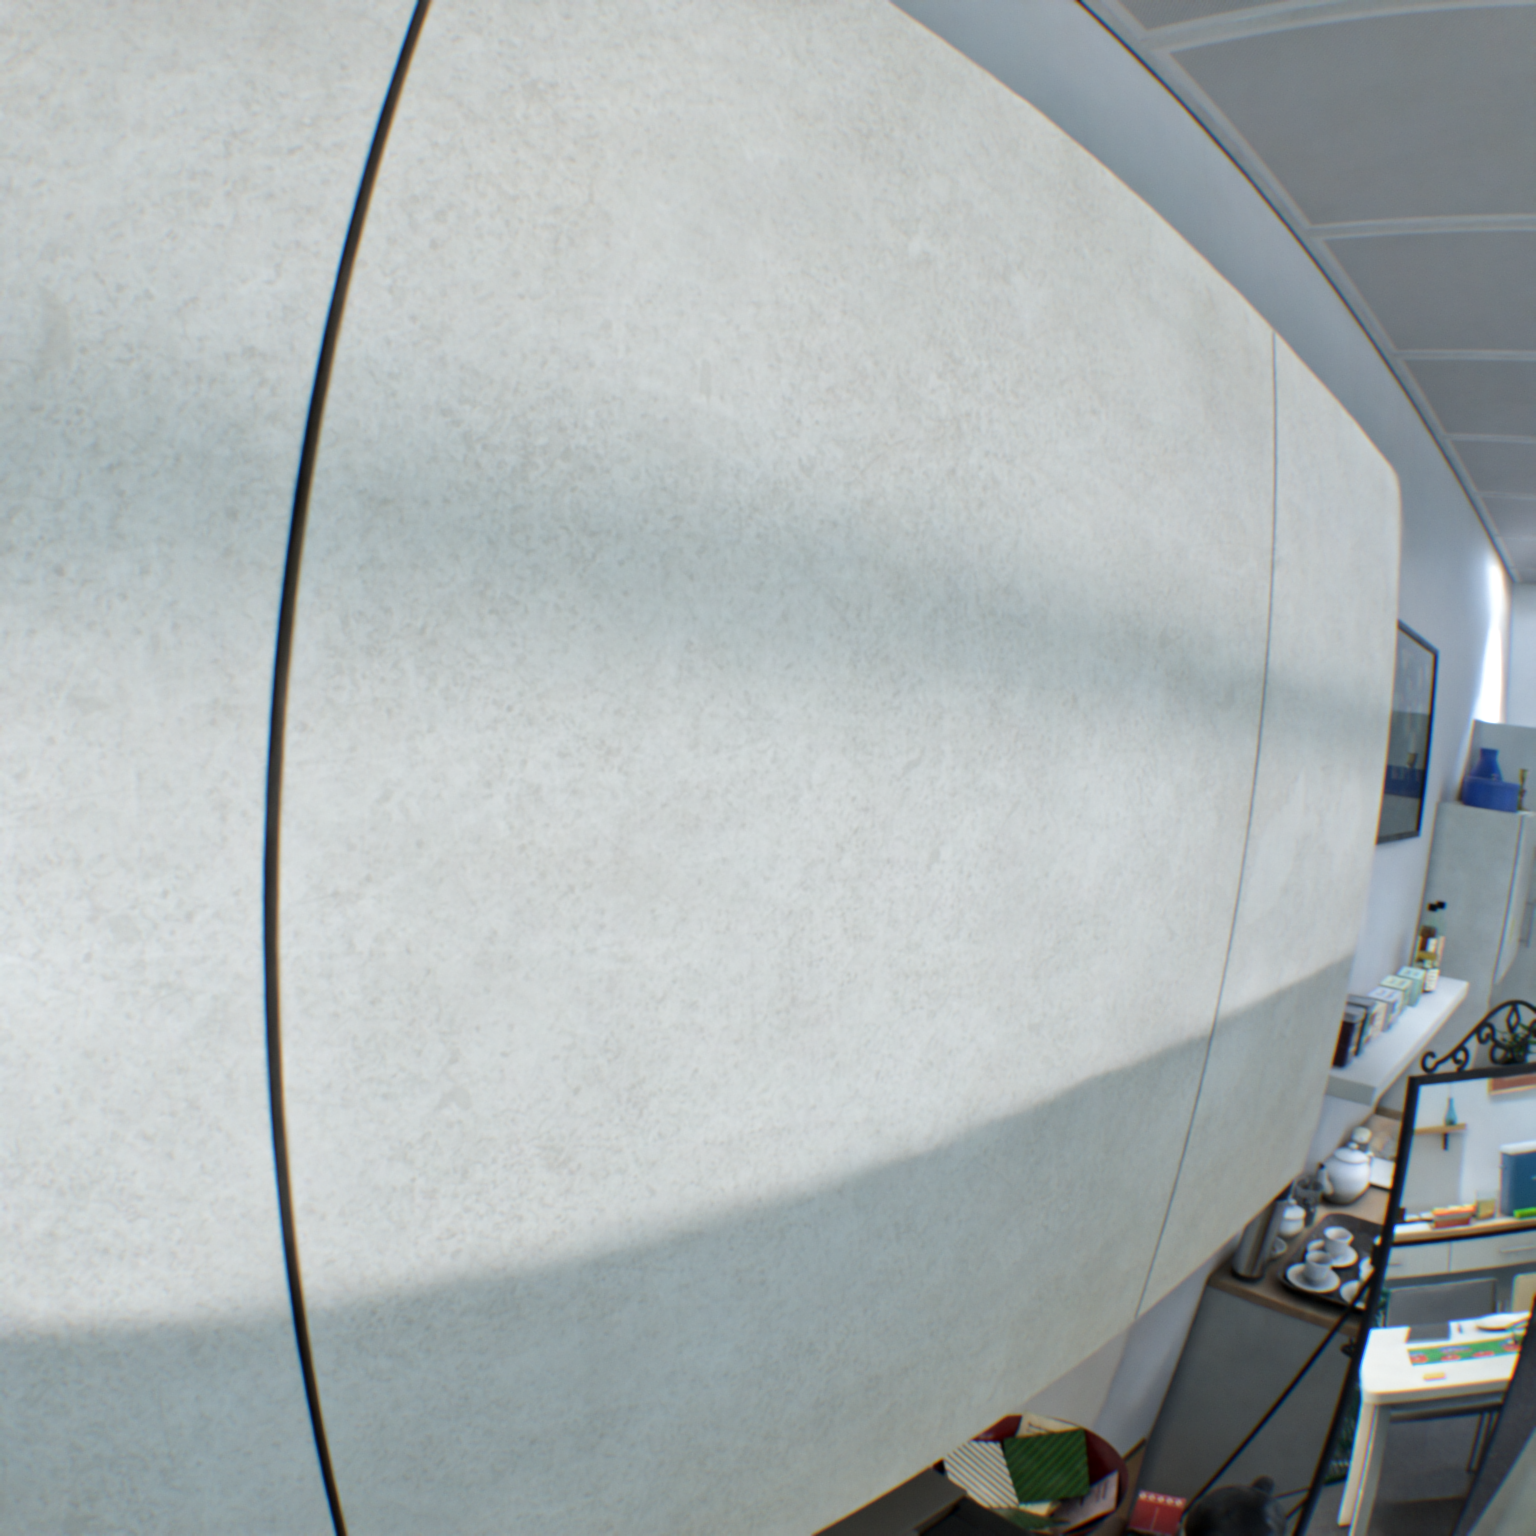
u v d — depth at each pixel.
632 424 0.289
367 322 0.231
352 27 0.206
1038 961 0.468
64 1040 0.199
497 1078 0.286
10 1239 0.186
